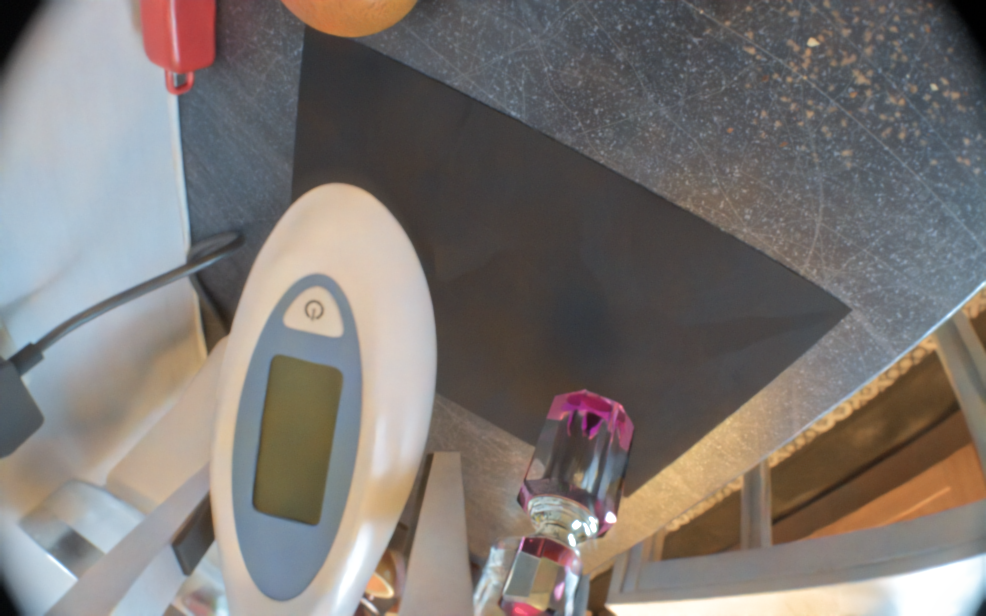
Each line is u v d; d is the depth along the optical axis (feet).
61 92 0.556
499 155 0.607
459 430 1.004
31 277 0.648
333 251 0.283
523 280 0.710
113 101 0.644
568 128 0.559
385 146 0.659
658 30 0.465
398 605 1.555
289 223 0.289
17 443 0.595
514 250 0.685
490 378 0.867
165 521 0.306
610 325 0.702
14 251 0.599
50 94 0.541
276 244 0.289
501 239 0.681
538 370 0.811
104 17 0.555
